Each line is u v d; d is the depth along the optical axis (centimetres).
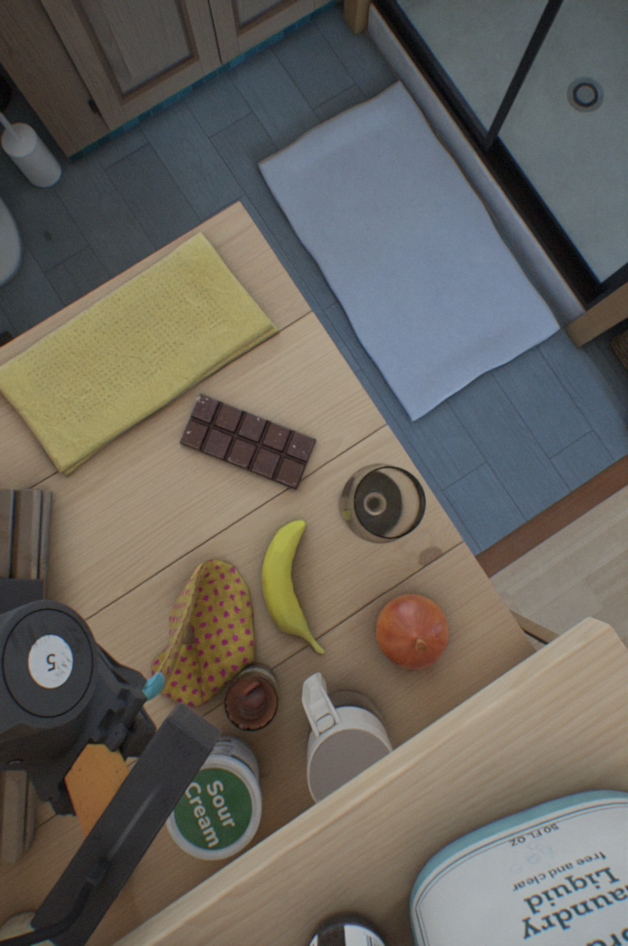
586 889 19.8
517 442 158.0
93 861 29.0
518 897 20.5
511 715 26.1
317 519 65.9
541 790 25.8
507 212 155.7
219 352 66.1
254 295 67.8
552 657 26.8
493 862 22.7
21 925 60.2
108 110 148.7
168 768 29.4
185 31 142.4
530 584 155.5
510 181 152.9
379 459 66.6
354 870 25.5
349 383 67.2
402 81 164.3
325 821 25.7
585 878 20.3
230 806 55.4
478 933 19.9
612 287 136.6
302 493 66.1
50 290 159.5
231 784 55.6
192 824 55.3
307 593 65.3
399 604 60.4
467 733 26.0
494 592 65.6
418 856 25.5
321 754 51.7
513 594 155.3
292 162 161.0
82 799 30.8
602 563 156.2
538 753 25.9
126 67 140.9
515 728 26.0
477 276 160.1
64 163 162.3
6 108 163.3
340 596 65.3
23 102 163.5
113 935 62.3
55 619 27.0
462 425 158.3
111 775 30.8
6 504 61.6
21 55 125.0
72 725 33.3
